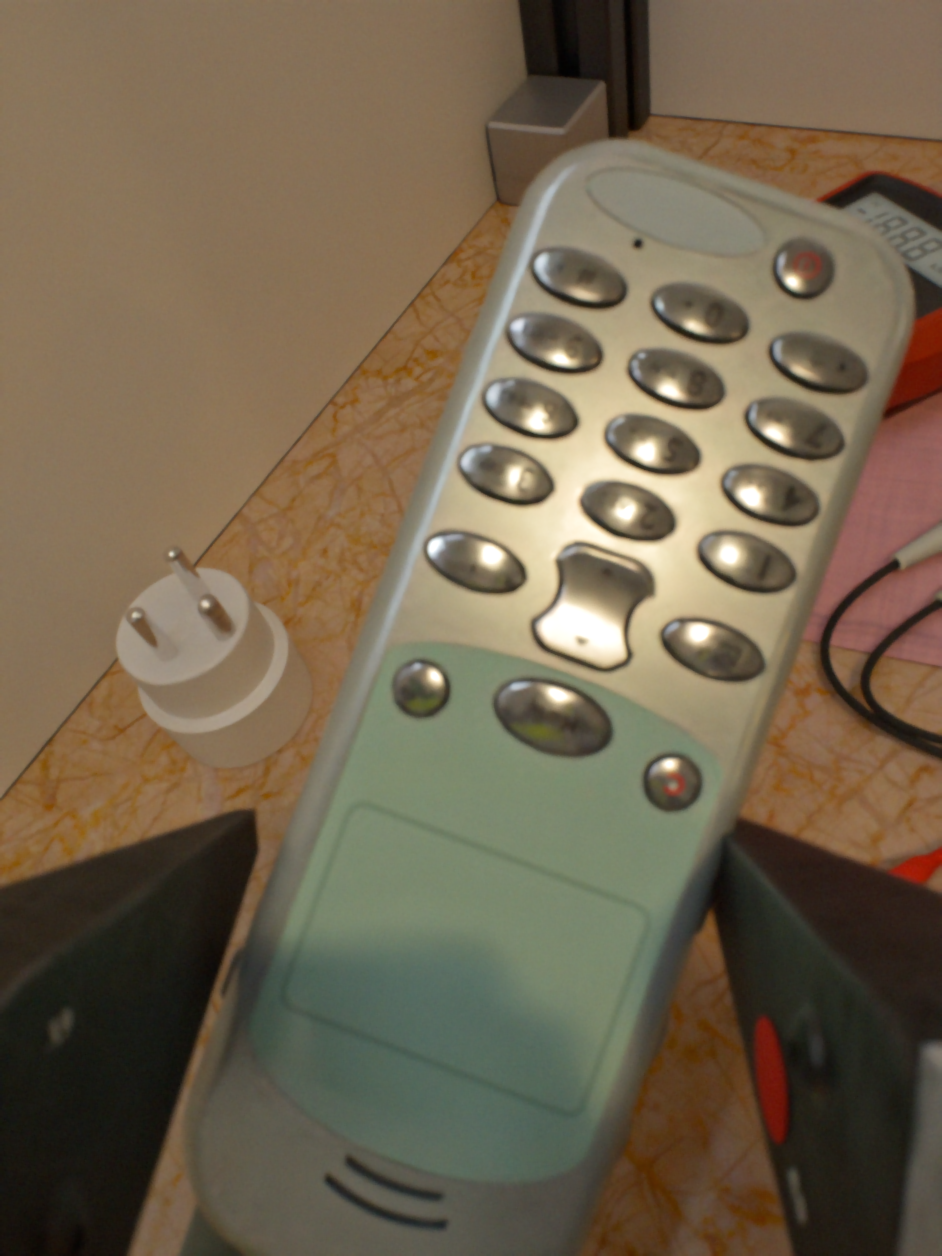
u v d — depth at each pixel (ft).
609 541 0.328
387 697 0.328
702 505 0.328
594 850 0.324
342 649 0.907
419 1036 0.323
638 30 1.242
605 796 0.325
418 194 1.149
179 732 0.794
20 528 0.803
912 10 1.103
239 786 0.840
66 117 0.721
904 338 0.331
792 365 0.326
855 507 0.888
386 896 0.325
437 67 1.102
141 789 0.857
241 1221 0.322
